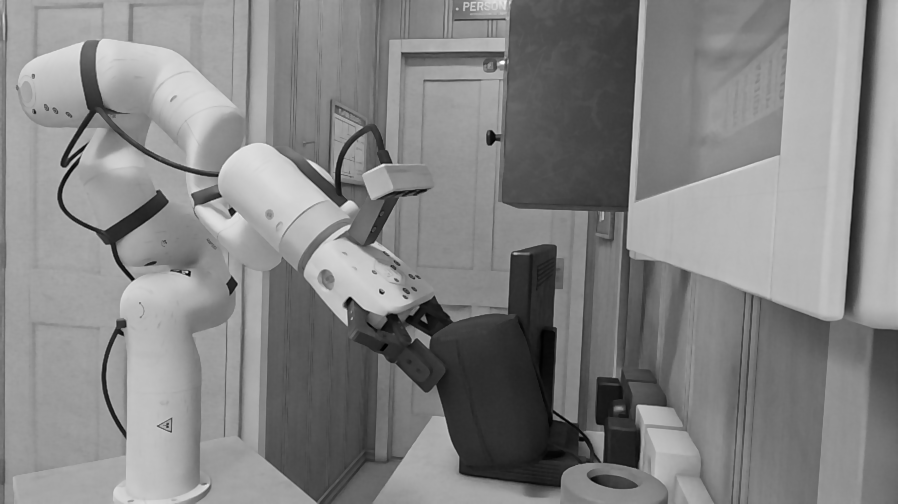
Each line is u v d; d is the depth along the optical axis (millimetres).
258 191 608
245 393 2083
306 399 2408
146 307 807
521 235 3052
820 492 295
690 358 720
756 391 474
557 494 1009
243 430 2090
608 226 1977
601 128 967
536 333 1011
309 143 2265
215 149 741
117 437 2186
